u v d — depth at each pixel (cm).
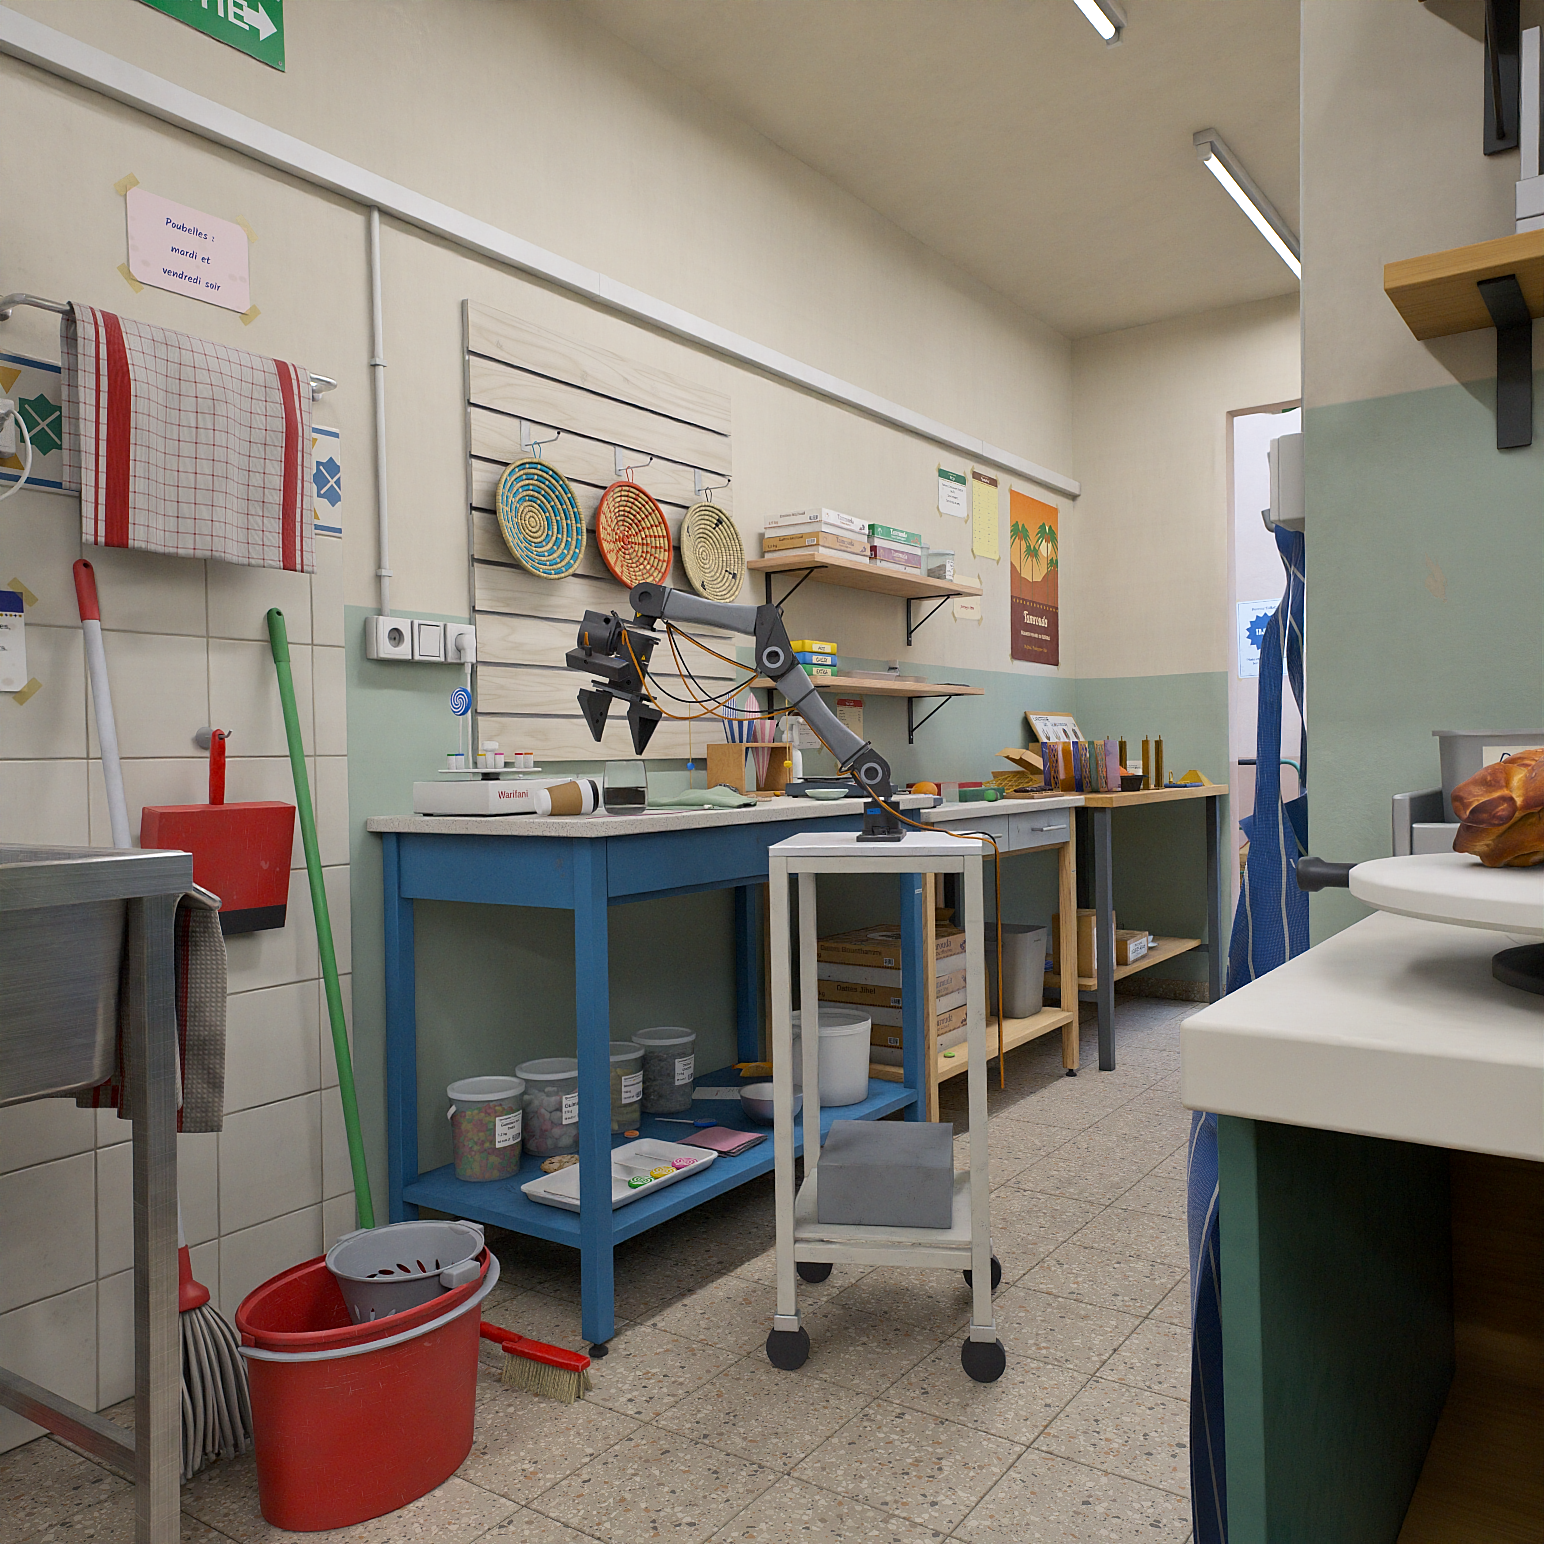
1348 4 113.4
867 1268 252.1
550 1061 272.3
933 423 428.4
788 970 210.0
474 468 265.9
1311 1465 68.0
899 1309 233.4
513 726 274.0
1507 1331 107.2
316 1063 235.6
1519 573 106.7
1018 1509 172.3
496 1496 177.5
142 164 211.8
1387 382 112.0
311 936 234.9
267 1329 183.4
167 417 204.5
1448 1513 89.2
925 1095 310.4
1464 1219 108.7
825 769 378.8
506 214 276.7
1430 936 80.7
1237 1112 55.6
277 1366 169.0
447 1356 180.3
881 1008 333.5
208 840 211.9
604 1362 215.4
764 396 354.7
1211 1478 138.8
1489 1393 105.3
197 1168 216.9
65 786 199.7
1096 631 532.3
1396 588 111.8
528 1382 206.5
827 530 340.8
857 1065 295.7
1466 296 99.7
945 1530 167.9
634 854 224.1
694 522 320.8
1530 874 64.5
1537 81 95.8
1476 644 108.5
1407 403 111.1
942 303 442.2
